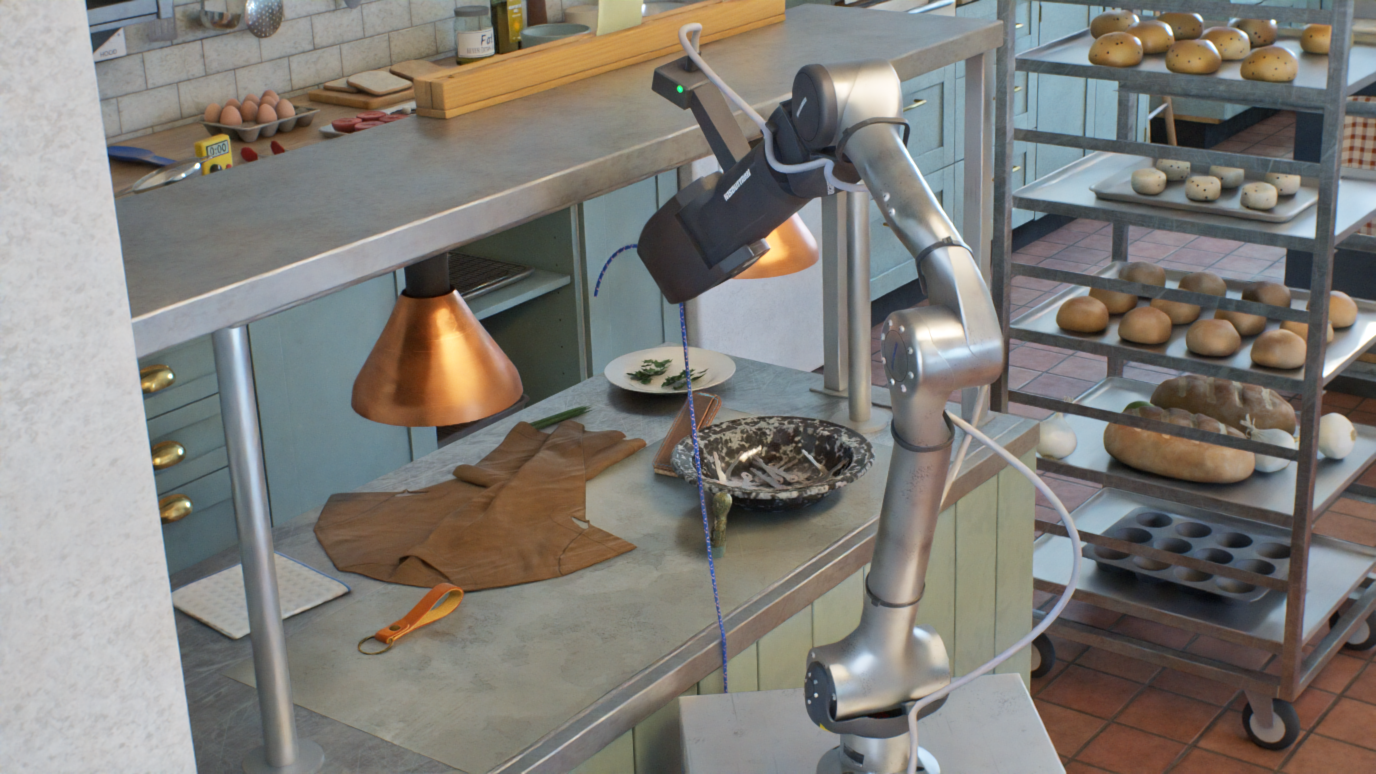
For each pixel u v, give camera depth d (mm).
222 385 1580
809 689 1649
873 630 1614
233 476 1608
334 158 1735
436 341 1727
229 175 1690
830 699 1637
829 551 2081
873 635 1617
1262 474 3413
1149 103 7309
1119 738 3432
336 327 3760
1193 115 7219
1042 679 3634
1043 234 6290
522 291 4240
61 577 805
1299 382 3133
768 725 1797
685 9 2176
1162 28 3314
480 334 1758
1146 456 3414
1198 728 3454
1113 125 6414
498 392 1744
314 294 1460
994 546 2372
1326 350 3304
